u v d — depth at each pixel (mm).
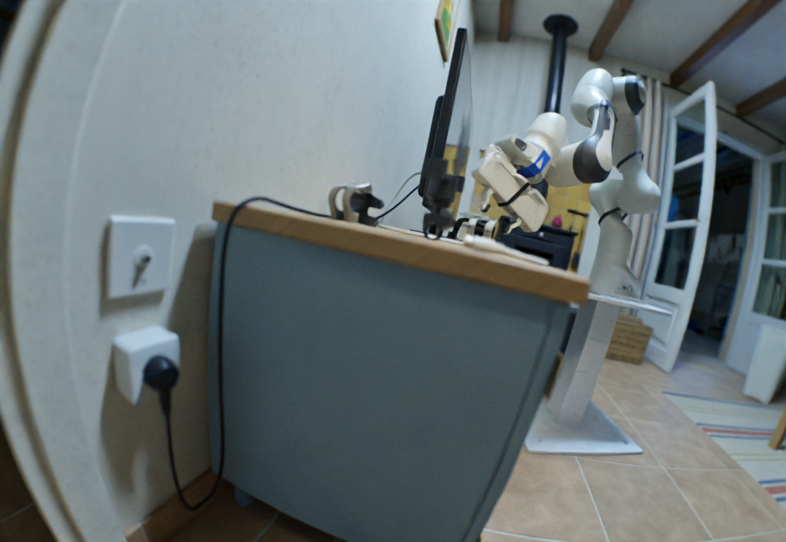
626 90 680
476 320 289
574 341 956
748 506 417
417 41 947
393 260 293
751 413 1009
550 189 2327
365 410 325
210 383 382
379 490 331
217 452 396
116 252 233
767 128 1674
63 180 164
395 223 1240
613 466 700
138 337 266
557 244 1888
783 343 1086
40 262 156
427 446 311
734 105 1775
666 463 696
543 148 607
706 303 3998
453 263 279
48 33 105
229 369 370
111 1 140
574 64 2177
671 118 1951
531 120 2324
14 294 134
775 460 576
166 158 273
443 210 826
